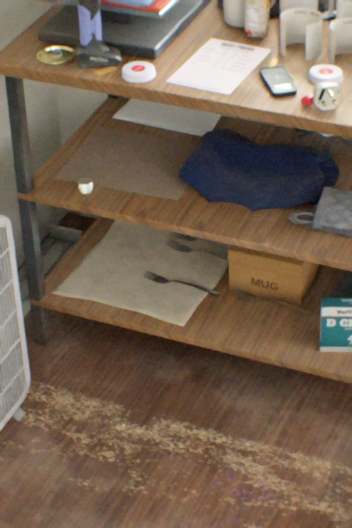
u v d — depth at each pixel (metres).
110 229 3.384
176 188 2.976
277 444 2.929
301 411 3.015
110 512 2.777
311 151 2.976
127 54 2.766
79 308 3.125
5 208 3.366
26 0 3.229
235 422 2.993
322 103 2.540
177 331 3.043
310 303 3.111
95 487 2.839
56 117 3.524
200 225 2.855
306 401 3.042
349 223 2.766
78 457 2.916
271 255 3.069
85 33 2.692
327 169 3.014
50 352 3.217
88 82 2.700
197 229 2.843
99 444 2.948
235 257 3.098
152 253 3.294
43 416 3.030
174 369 3.151
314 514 2.751
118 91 2.682
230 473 2.860
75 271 3.241
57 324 3.306
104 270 3.241
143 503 2.796
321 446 2.918
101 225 3.406
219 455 2.907
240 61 2.733
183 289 3.168
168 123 3.194
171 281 3.184
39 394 3.091
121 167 3.057
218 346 3.000
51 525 2.750
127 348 3.221
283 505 2.776
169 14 2.862
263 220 2.863
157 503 2.794
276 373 3.126
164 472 2.868
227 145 3.031
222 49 2.781
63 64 2.751
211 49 2.782
